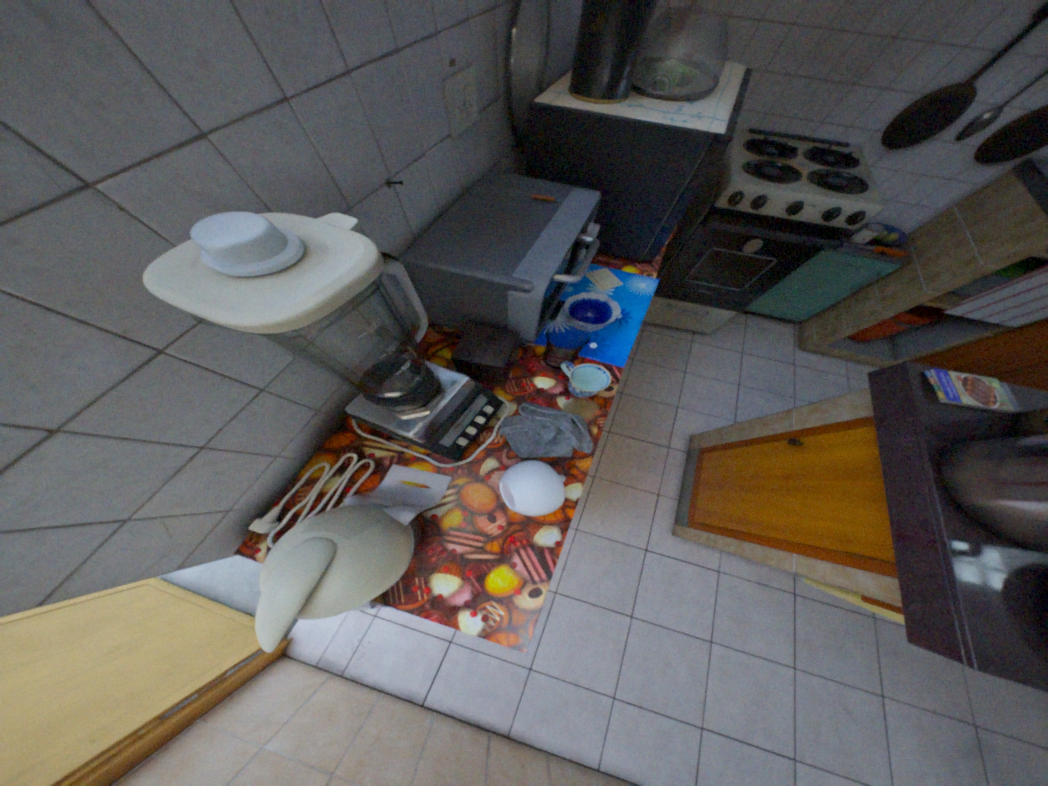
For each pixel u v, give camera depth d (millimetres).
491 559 411
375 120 342
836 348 1589
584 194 508
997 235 1023
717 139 460
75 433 227
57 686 621
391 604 382
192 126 215
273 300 148
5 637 683
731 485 989
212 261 148
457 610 382
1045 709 976
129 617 844
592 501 1232
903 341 1565
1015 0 784
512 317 481
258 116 246
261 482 417
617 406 1453
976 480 435
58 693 609
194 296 147
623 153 513
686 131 461
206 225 143
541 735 899
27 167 165
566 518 441
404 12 319
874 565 546
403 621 1016
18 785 469
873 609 834
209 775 601
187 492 326
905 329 1464
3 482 205
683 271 1284
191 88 207
